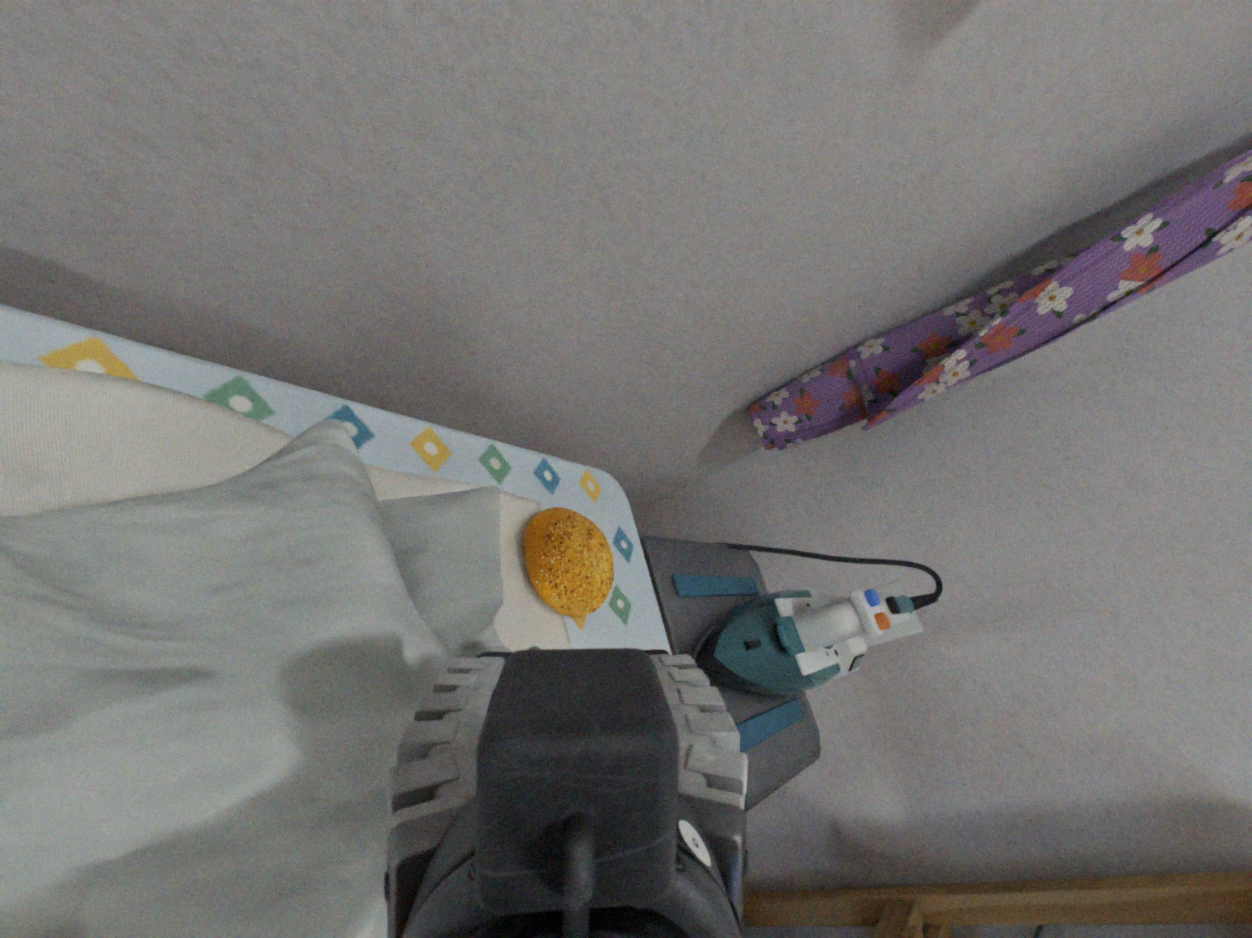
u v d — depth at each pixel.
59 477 0.182
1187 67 0.460
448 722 0.120
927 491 0.814
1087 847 0.642
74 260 0.361
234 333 0.450
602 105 0.360
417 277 0.447
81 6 0.255
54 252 0.353
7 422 0.178
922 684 0.775
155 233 0.359
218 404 0.235
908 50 0.382
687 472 1.012
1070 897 0.610
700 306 0.579
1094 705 0.659
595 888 0.057
